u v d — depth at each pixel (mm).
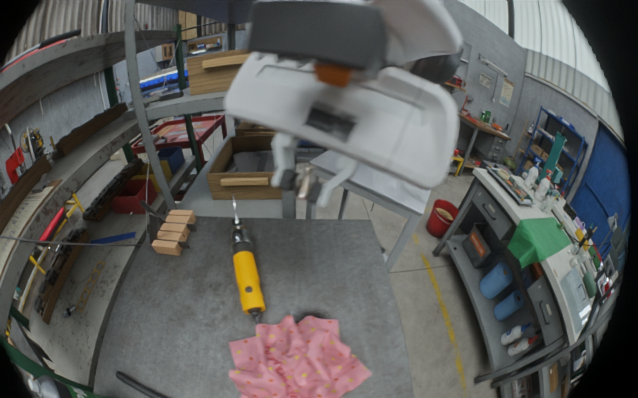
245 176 592
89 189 1992
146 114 368
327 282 385
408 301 1150
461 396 561
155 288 339
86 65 267
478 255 1049
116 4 1341
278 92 153
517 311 735
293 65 146
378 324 314
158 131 1107
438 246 1387
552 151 631
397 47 119
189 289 351
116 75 2310
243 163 744
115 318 262
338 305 347
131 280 340
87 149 318
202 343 273
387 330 303
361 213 1803
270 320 322
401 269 1349
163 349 248
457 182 2339
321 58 74
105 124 482
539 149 1556
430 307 1096
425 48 103
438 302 1115
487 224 1129
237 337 292
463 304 1068
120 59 458
